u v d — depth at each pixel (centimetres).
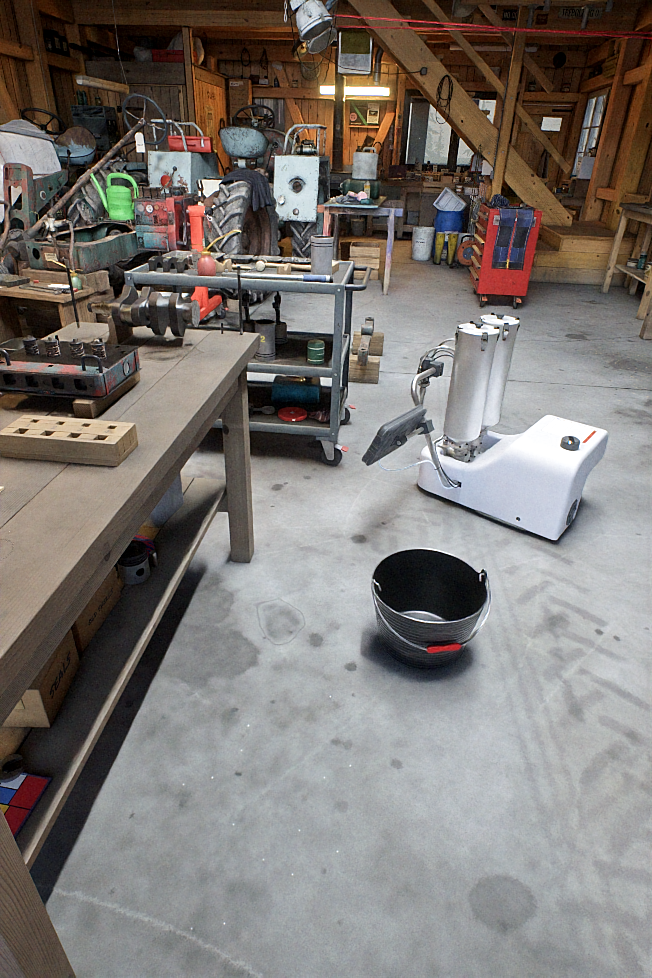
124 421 118.8
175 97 801.1
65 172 481.7
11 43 654.5
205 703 154.8
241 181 477.1
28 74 704.5
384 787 135.9
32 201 454.2
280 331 277.5
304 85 959.3
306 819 128.9
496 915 113.8
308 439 296.6
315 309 535.1
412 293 607.8
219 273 247.7
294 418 268.5
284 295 581.6
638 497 255.8
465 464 237.2
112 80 798.9
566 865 122.2
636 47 711.6
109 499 92.8
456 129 767.2
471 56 660.9
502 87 671.9
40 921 83.2
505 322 229.1
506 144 688.7
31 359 122.9
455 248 757.6
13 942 76.7
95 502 91.9
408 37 659.1
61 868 118.8
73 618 87.0
